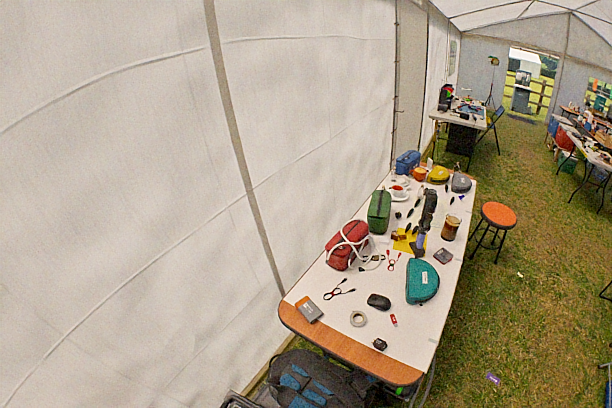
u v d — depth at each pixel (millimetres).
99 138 365
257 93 705
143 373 561
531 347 1169
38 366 260
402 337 763
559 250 1778
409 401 1092
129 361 514
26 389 212
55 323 319
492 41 4685
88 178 365
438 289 903
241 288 910
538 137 4227
